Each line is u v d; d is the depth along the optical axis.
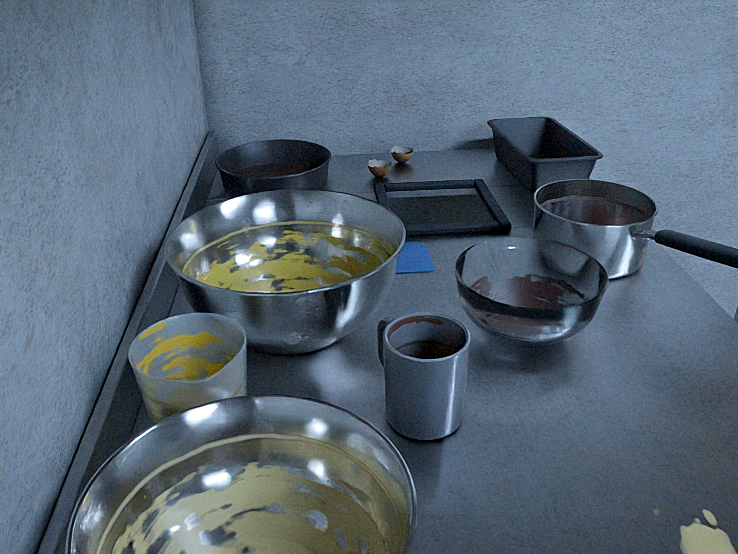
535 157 1.314
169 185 0.955
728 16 1.296
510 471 0.597
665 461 0.602
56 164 0.544
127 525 0.487
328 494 0.536
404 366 0.594
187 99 1.120
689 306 0.831
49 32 0.539
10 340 0.447
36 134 0.506
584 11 1.272
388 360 0.610
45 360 0.502
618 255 0.865
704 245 0.750
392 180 1.222
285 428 0.544
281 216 0.878
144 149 0.826
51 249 0.525
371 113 1.336
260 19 1.234
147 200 0.829
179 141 1.039
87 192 0.615
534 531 0.539
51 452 0.502
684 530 0.533
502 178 1.222
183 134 1.073
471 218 1.465
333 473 0.538
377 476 0.503
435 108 1.341
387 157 1.331
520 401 0.681
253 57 1.266
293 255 0.885
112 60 0.709
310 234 0.884
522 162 1.157
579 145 1.188
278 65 1.277
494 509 0.560
